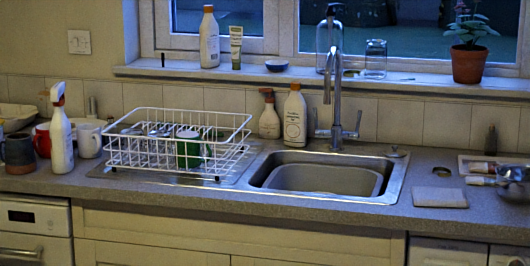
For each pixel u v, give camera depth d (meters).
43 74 3.156
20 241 2.669
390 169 2.744
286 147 2.857
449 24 2.811
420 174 2.616
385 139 2.900
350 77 2.884
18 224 2.648
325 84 2.579
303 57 3.052
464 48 2.859
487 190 2.488
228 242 2.506
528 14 2.813
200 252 2.537
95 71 3.101
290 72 2.954
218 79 2.958
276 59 3.068
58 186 2.547
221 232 2.510
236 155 2.791
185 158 2.596
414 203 2.373
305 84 2.885
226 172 2.569
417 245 2.391
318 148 2.847
